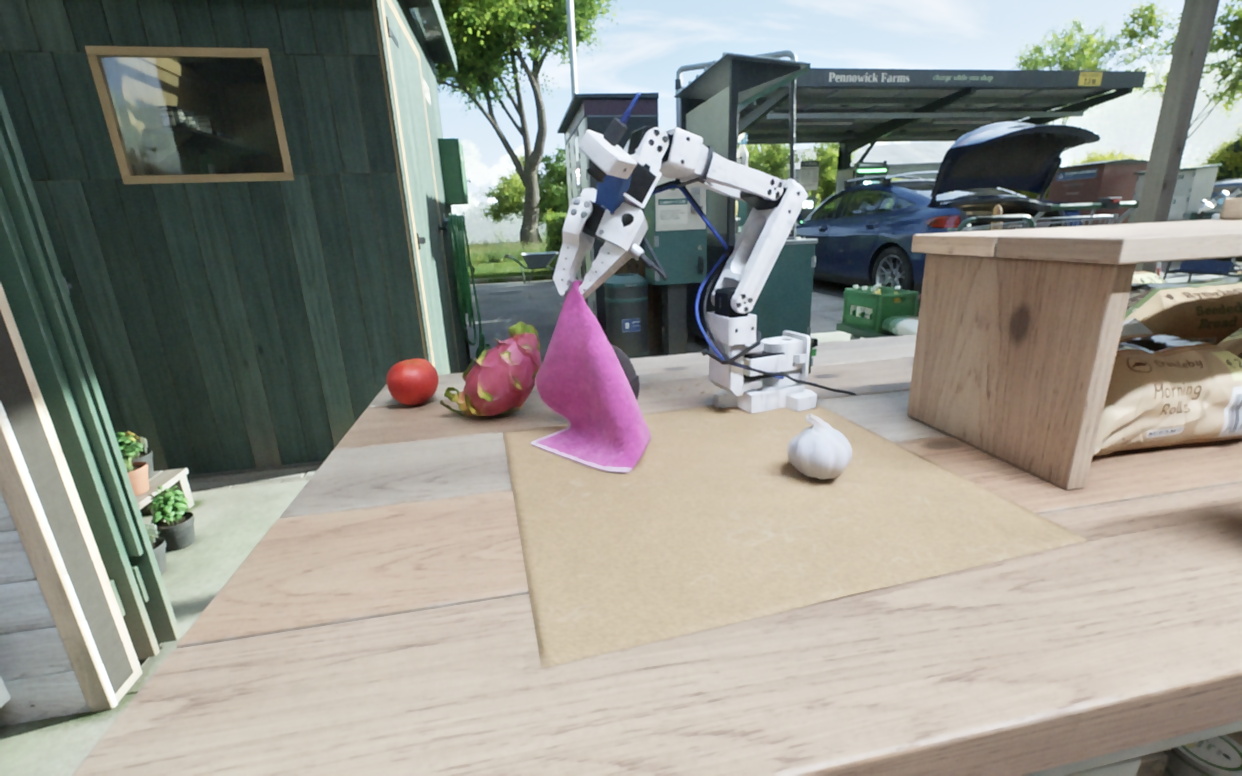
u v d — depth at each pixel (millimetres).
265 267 2302
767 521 391
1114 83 8436
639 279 3694
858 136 10732
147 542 1351
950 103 8503
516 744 230
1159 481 425
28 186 1108
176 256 2230
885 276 6325
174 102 3150
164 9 2006
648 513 408
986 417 483
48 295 1139
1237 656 260
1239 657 259
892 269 6172
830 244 7241
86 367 1214
